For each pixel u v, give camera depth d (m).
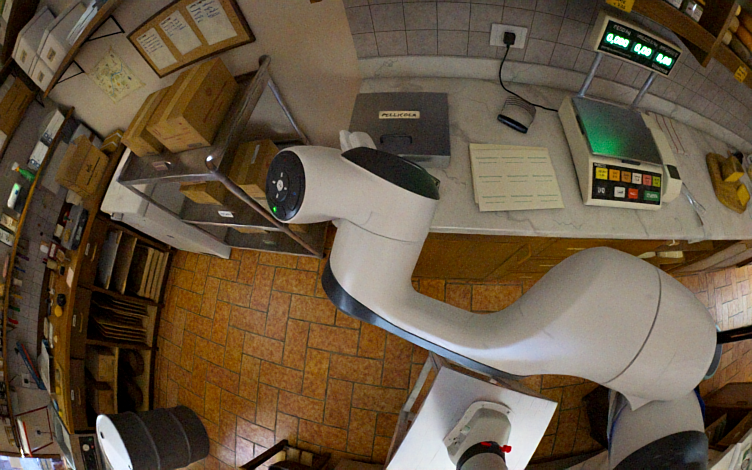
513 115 0.763
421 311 0.246
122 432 0.637
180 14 0.600
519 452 0.486
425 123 0.717
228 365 1.423
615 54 0.438
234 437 1.205
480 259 0.916
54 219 0.969
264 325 1.508
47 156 0.771
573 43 0.609
